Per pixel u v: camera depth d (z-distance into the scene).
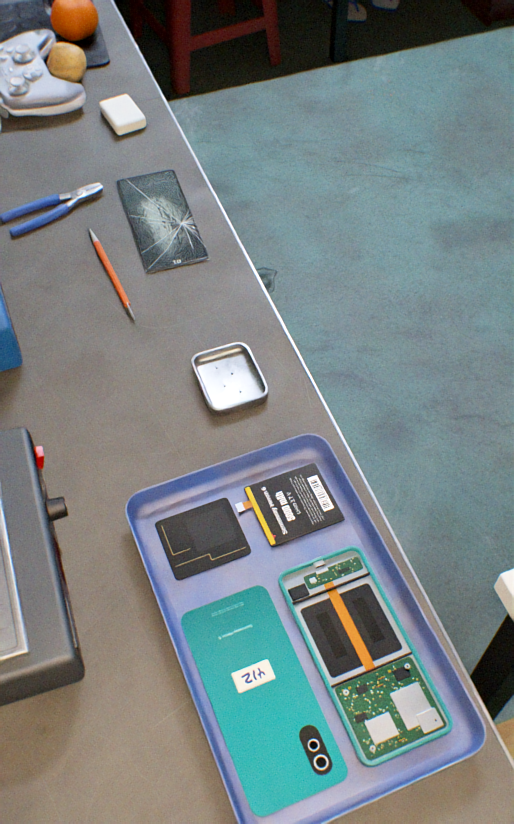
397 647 0.647
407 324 1.899
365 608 0.666
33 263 0.908
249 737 0.610
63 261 0.910
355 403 1.769
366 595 0.672
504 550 1.566
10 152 1.022
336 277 1.989
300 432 0.775
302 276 1.992
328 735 0.611
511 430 1.726
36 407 0.794
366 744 0.603
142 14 2.447
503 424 1.735
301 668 0.640
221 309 0.866
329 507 0.720
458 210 2.126
